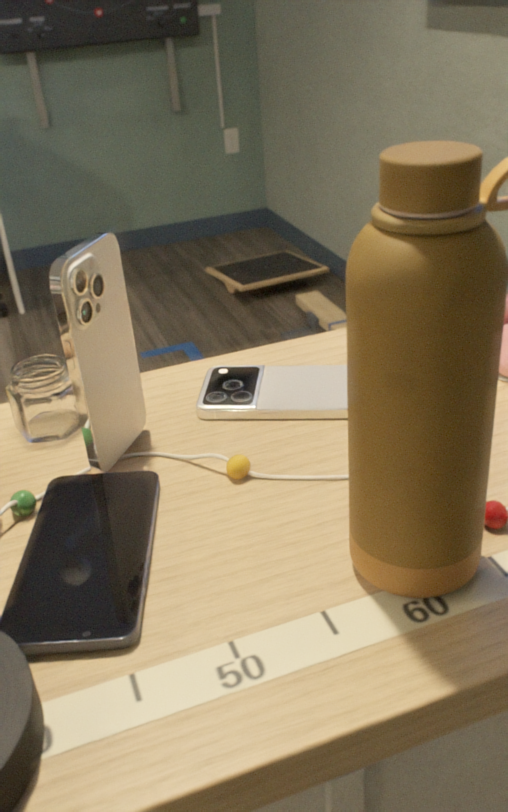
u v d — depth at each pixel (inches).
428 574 15.10
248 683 14.19
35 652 14.99
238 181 151.17
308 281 129.94
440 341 12.53
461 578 15.43
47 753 13.21
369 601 15.76
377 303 12.61
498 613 15.28
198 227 152.57
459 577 15.38
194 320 118.99
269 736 13.22
